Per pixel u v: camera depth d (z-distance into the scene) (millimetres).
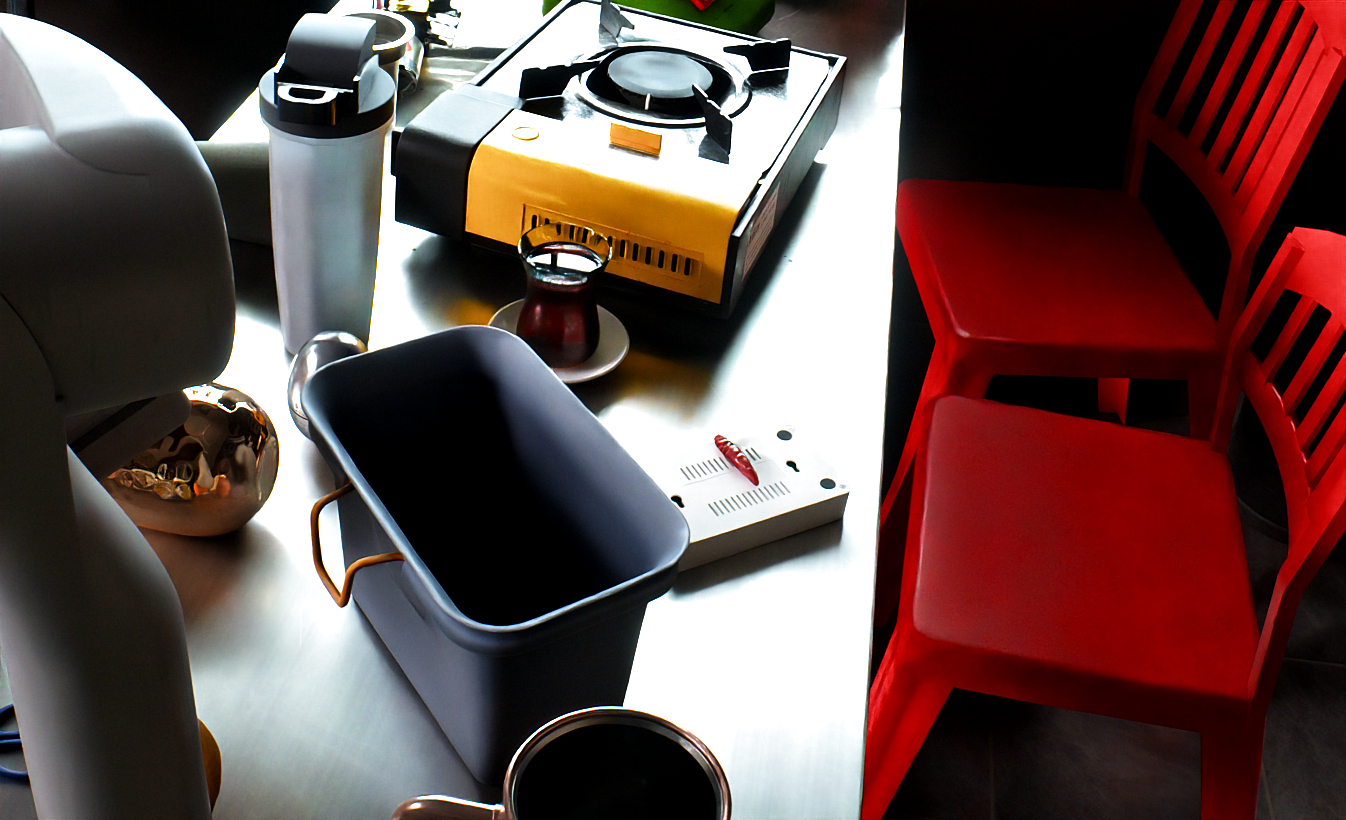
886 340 1120
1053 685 1315
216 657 768
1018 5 2178
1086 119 2230
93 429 691
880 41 1630
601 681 724
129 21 2386
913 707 1351
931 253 1951
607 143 1145
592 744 607
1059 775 1703
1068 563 1449
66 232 299
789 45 1332
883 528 1793
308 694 755
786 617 851
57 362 298
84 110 323
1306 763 1743
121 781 341
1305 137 1700
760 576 880
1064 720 1784
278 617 801
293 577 830
